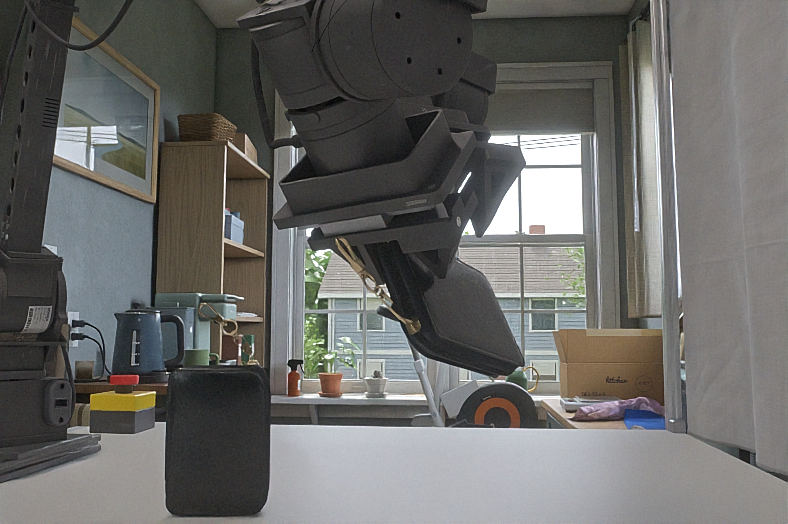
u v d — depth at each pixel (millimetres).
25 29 2172
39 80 705
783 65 733
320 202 388
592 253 3548
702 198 971
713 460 796
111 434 987
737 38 816
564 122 3558
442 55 316
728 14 845
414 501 612
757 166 774
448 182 365
